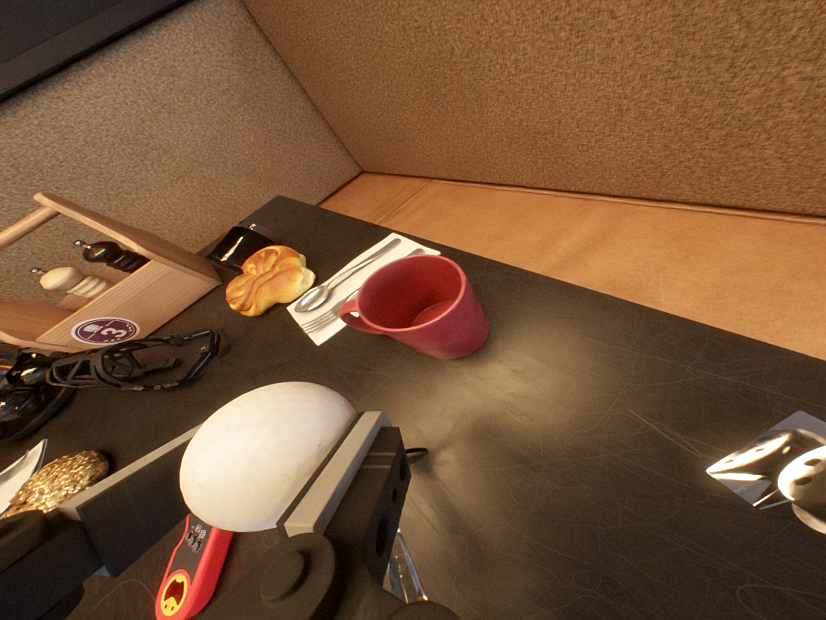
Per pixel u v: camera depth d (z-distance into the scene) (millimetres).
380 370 253
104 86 700
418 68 608
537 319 226
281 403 64
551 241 631
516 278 259
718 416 152
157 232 935
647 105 431
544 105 522
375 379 249
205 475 53
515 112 569
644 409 165
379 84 719
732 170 446
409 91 682
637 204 605
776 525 123
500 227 719
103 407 388
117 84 711
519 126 593
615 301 211
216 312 434
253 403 64
